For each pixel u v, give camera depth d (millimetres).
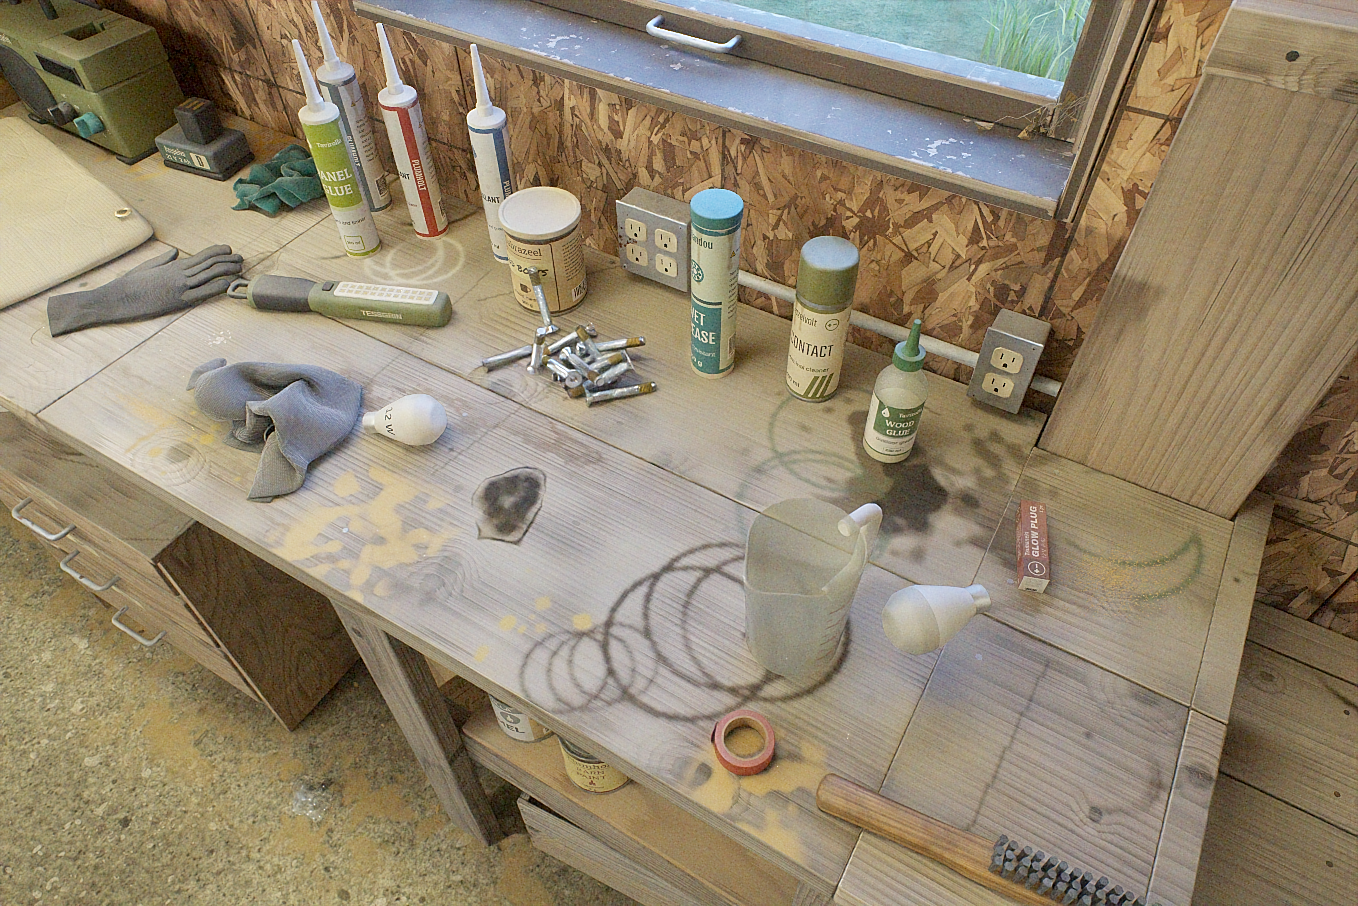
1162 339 893
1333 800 960
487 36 1157
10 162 1372
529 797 1524
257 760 1796
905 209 1015
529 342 1185
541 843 1640
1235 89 723
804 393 1100
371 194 1349
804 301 1006
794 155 1043
